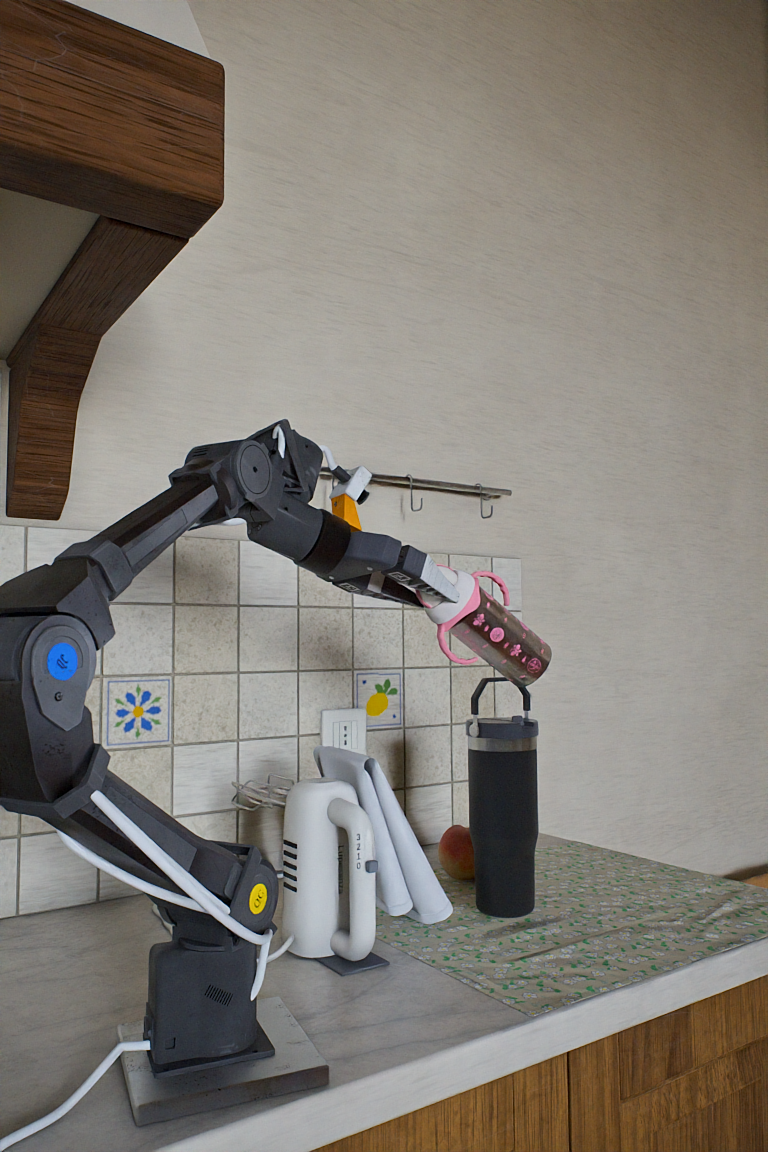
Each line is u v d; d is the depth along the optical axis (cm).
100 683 118.0
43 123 64.4
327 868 95.1
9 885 109.5
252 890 69.3
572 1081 82.3
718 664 197.5
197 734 125.0
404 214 154.5
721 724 196.6
